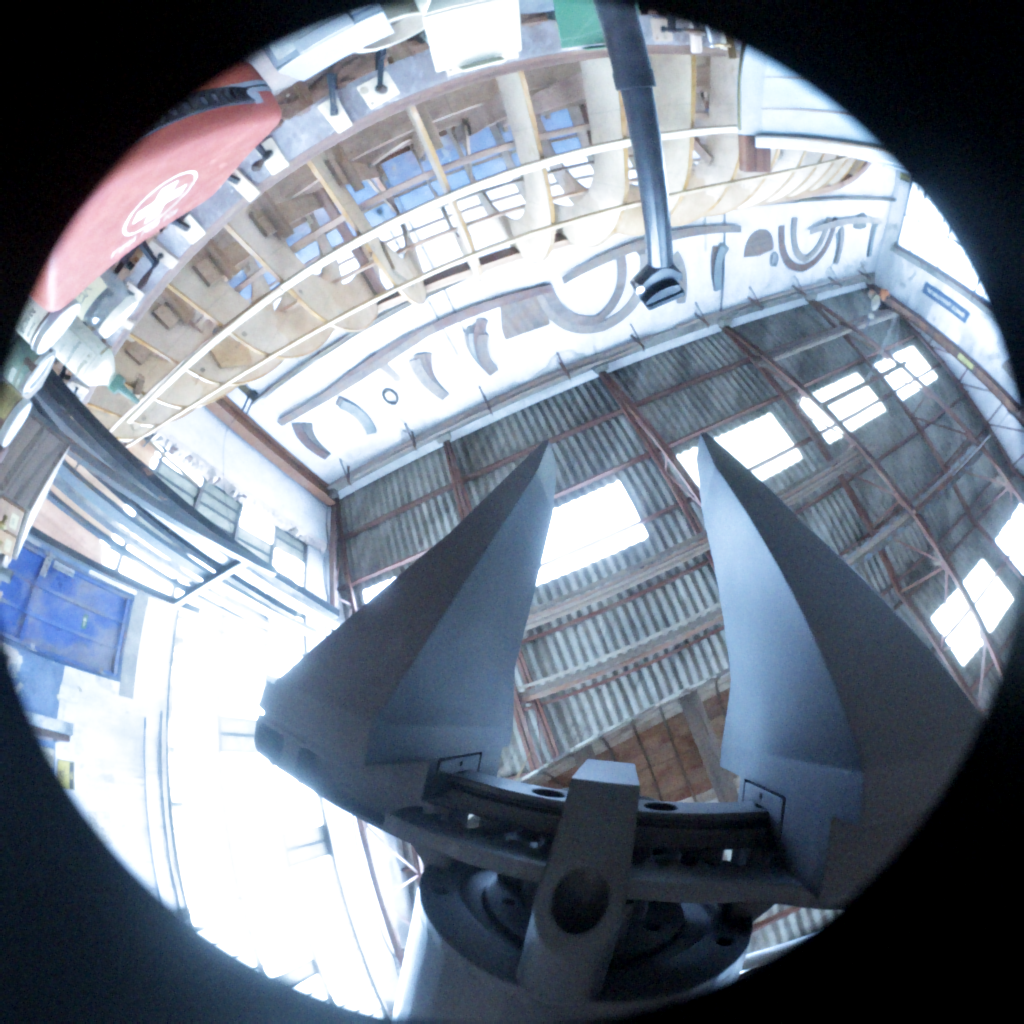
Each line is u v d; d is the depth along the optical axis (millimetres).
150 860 1114
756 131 403
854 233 4297
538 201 1318
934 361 4495
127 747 1620
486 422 6967
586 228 1870
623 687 4835
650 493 5737
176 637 2758
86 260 106
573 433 6411
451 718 54
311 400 5236
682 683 4605
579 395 6711
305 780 57
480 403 6540
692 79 664
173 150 92
